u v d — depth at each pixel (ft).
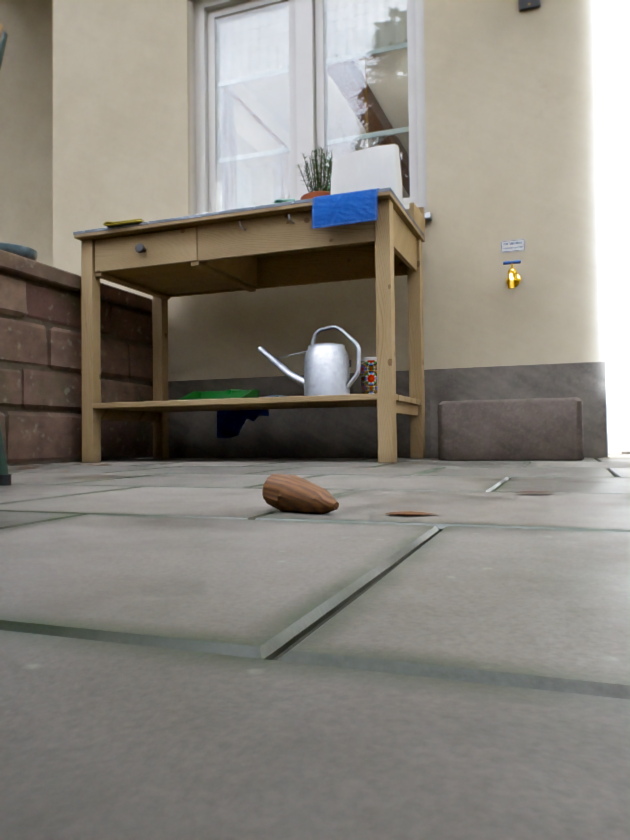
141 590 1.237
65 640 0.934
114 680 0.776
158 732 0.637
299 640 0.994
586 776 0.546
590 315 8.343
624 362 8.951
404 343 9.135
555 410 7.142
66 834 0.474
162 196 10.495
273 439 9.762
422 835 0.468
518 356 8.625
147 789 0.533
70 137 11.126
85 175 11.006
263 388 9.834
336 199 7.167
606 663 0.812
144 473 5.497
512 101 8.720
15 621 1.034
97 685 0.761
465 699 0.708
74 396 8.664
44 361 8.223
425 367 9.030
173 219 7.897
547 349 8.507
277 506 2.511
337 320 9.469
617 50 9.065
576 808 0.499
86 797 0.523
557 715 0.665
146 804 0.512
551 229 8.522
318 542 1.778
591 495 3.041
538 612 1.049
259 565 1.466
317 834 0.470
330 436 9.466
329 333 9.505
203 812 0.500
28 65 25.228
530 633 0.938
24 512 2.620
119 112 10.805
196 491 3.571
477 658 0.836
